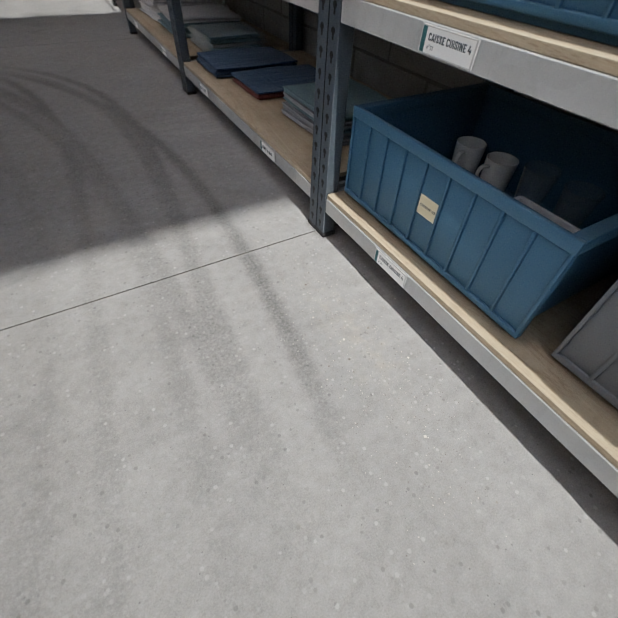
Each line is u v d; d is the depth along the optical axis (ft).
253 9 7.127
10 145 4.269
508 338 2.078
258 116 4.080
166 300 2.735
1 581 1.588
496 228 1.897
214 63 4.984
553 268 1.724
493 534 1.789
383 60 4.705
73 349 2.407
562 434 1.823
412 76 4.393
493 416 2.212
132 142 4.459
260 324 2.619
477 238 2.043
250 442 2.044
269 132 3.806
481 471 1.990
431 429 2.140
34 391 2.194
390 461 2.006
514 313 1.998
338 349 2.501
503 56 1.461
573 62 1.276
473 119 3.140
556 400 1.822
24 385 2.218
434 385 2.341
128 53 6.942
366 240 2.752
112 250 3.092
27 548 1.672
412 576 1.662
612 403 1.773
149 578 1.616
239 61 5.096
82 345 2.431
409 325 2.672
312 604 1.580
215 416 2.138
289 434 2.085
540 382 1.889
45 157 4.116
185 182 3.881
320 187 3.066
